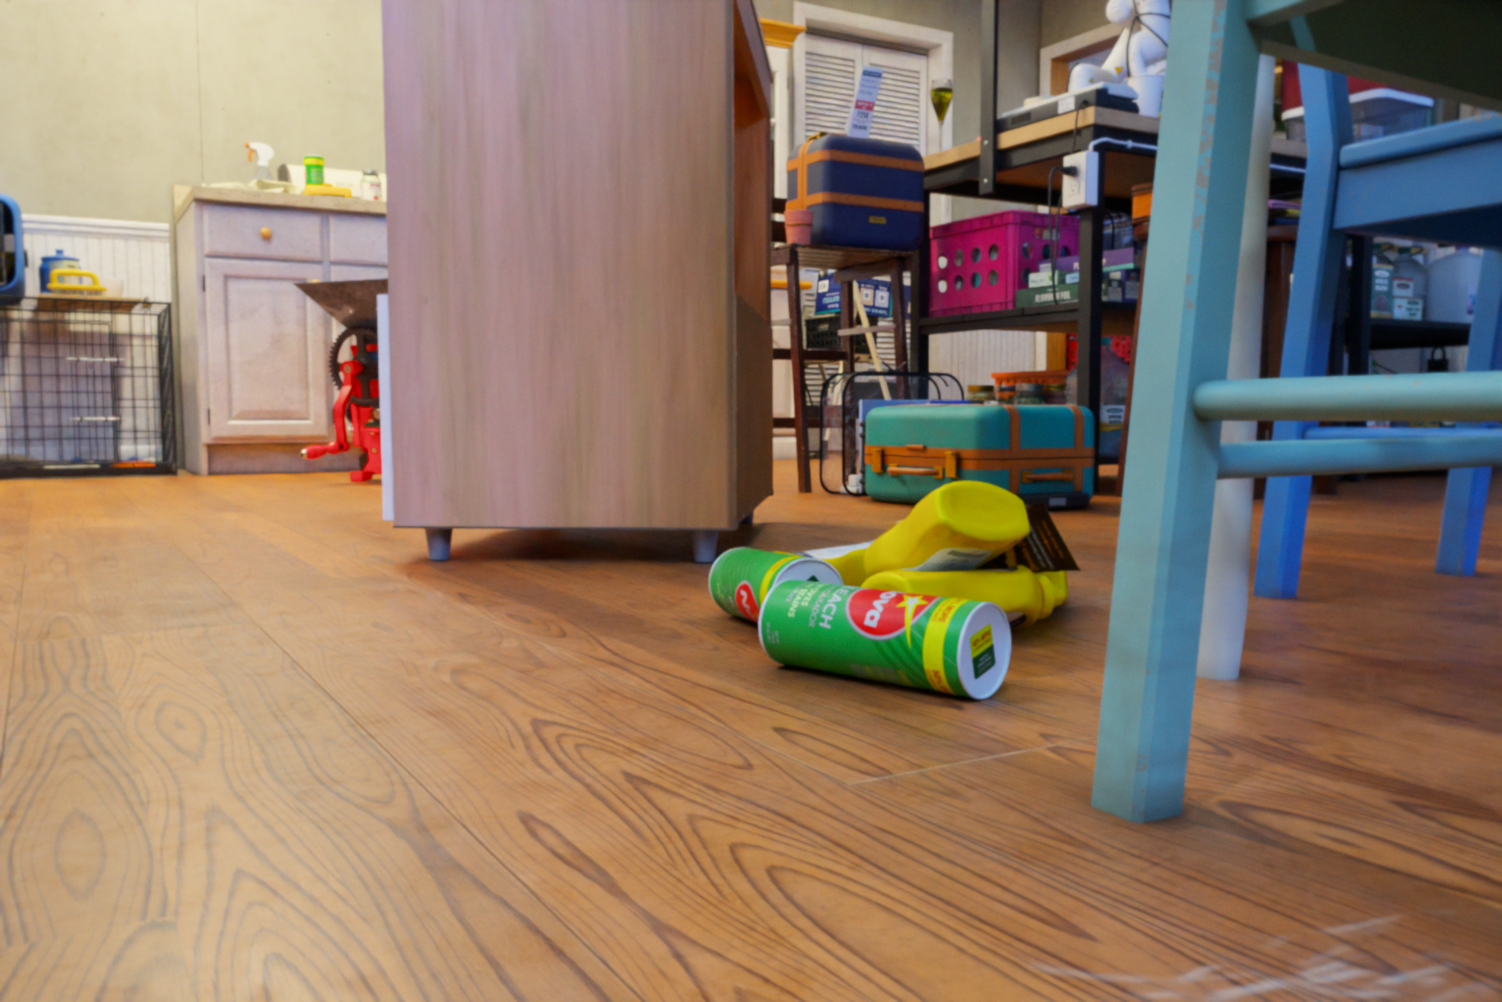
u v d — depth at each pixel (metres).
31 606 1.236
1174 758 0.582
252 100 4.440
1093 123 2.792
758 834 0.560
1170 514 0.571
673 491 1.547
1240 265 0.850
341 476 3.851
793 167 3.181
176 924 0.462
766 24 5.091
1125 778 0.581
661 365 1.536
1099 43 6.015
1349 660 0.949
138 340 4.297
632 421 1.545
